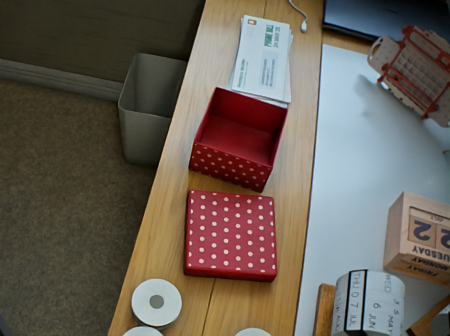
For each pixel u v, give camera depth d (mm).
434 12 1184
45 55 1942
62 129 1958
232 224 872
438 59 946
